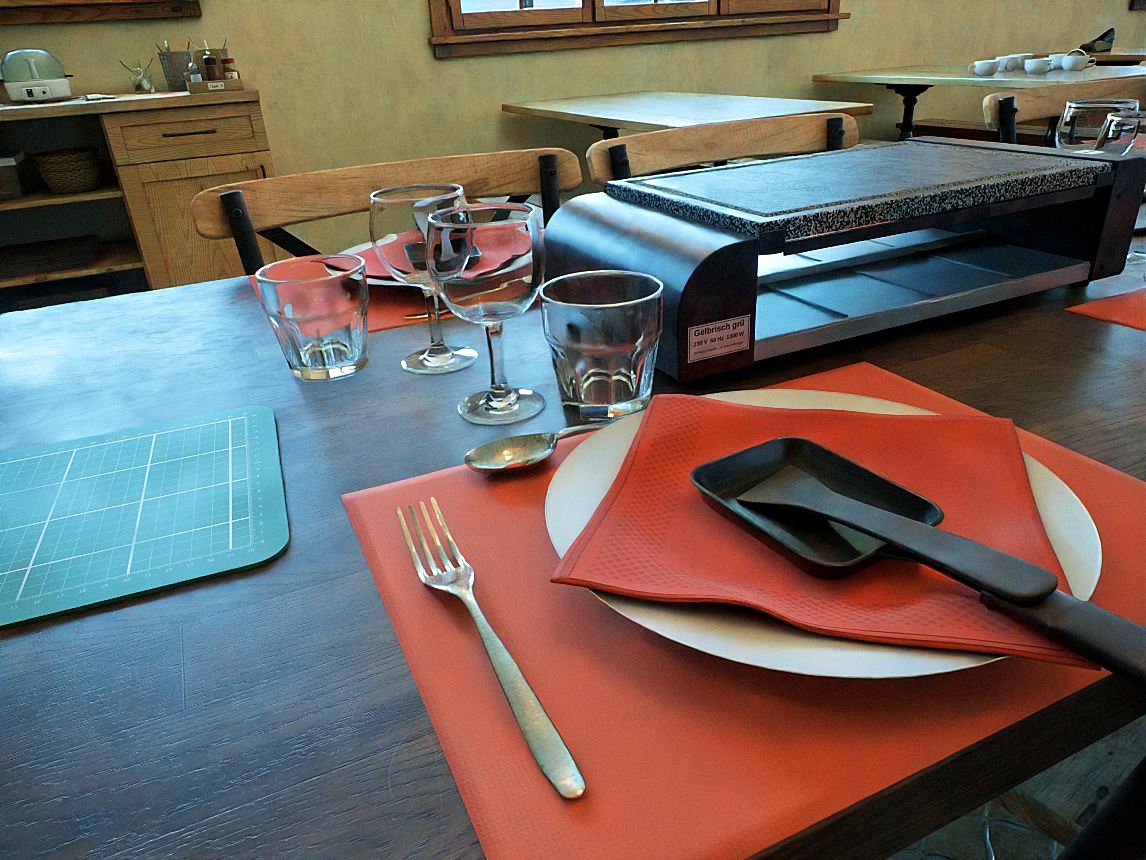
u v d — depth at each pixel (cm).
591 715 31.3
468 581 37.7
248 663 35.1
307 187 107.5
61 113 256.3
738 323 56.9
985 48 476.1
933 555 33.2
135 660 35.7
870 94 453.5
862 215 58.5
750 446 47.5
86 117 303.5
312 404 60.4
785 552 37.0
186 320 81.5
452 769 29.3
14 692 34.3
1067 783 62.8
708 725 30.5
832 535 39.1
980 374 58.4
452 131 363.6
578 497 41.9
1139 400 53.2
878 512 37.4
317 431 56.0
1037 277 69.4
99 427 58.7
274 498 47.4
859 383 58.1
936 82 358.6
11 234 307.4
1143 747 65.5
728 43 404.7
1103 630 28.2
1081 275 71.9
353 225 360.8
